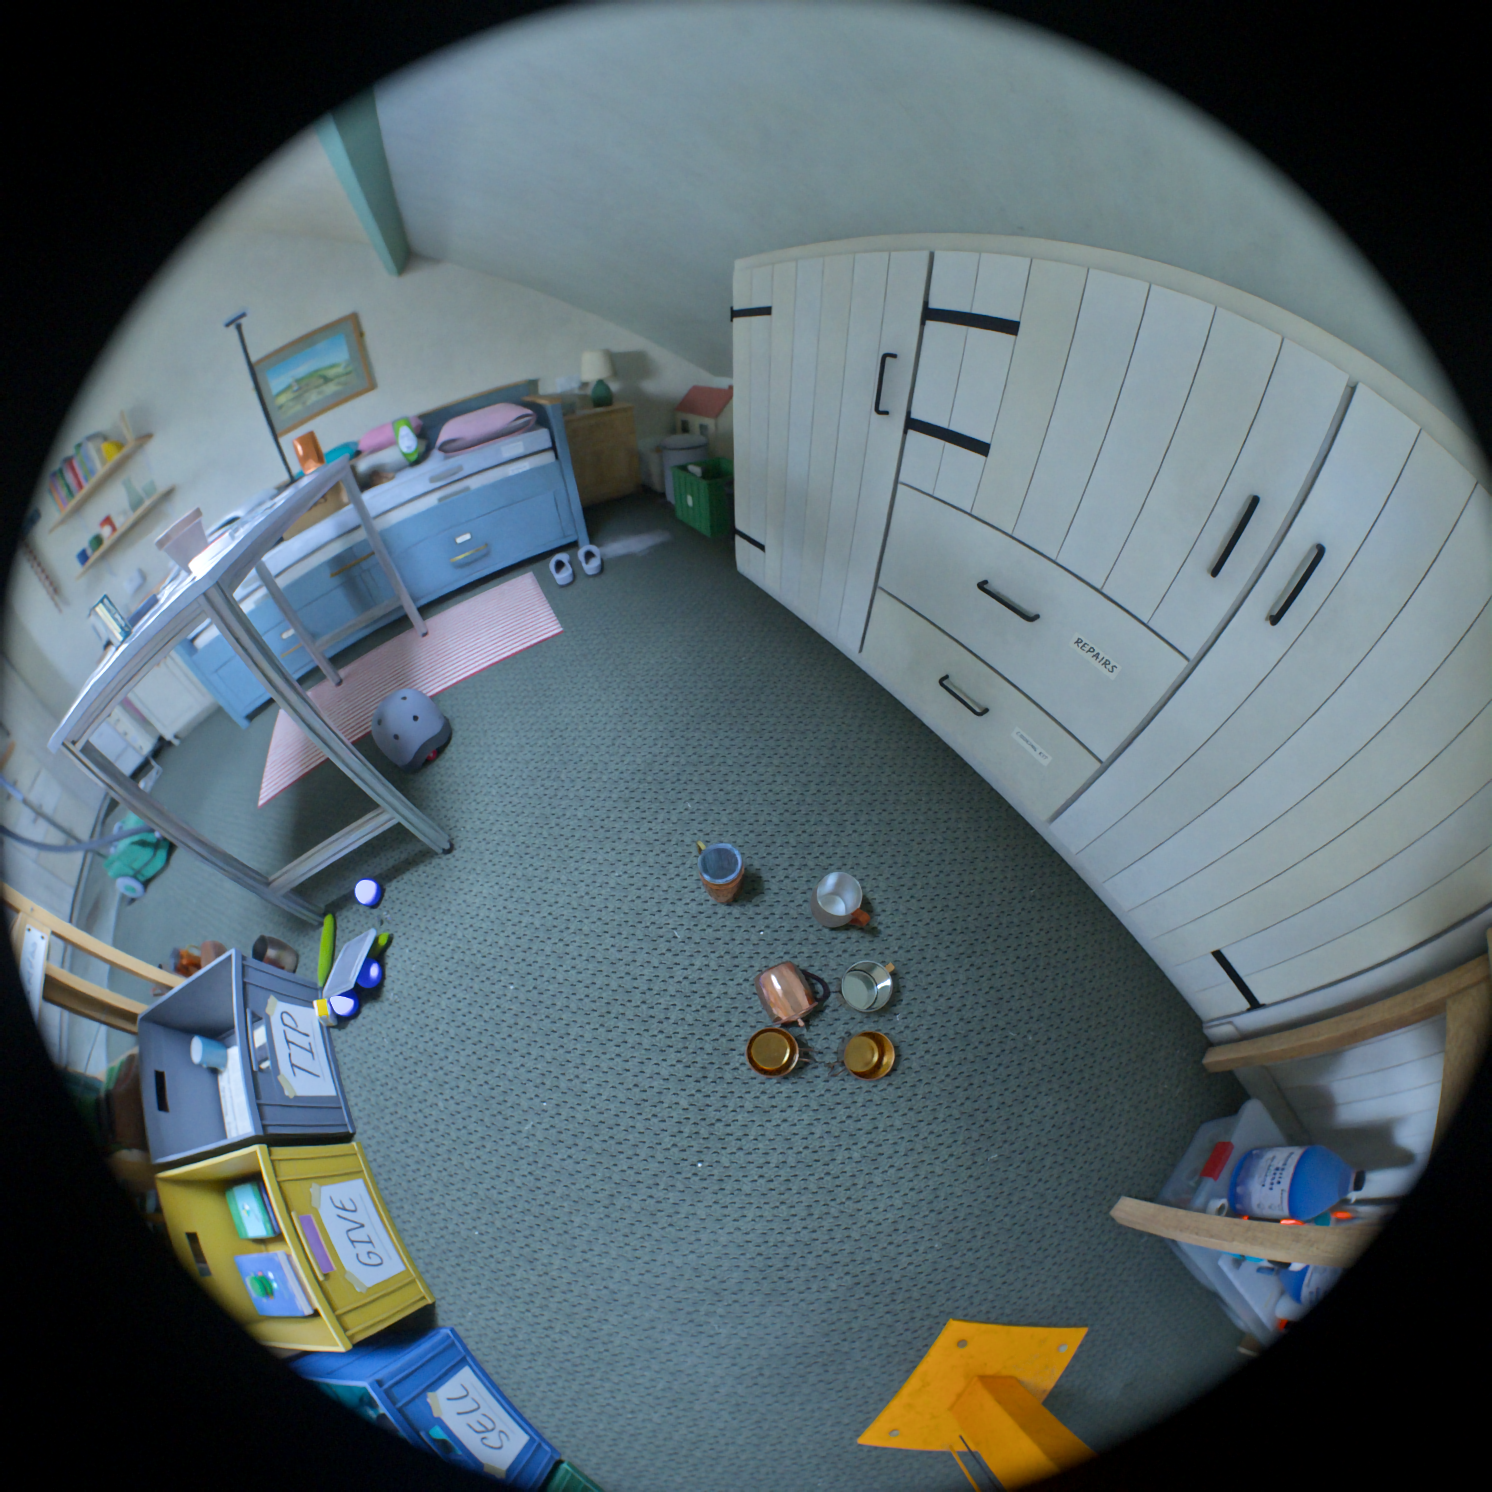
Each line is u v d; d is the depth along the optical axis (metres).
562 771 1.026
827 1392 0.206
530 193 0.432
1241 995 0.485
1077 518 0.537
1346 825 0.275
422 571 1.369
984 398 0.543
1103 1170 0.447
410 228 0.498
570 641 1.349
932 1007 0.711
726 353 1.630
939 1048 0.660
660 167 0.356
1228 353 0.194
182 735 1.035
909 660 1.066
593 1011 0.691
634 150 0.298
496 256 0.836
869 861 0.905
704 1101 0.604
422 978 0.678
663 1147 0.545
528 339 1.437
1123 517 0.469
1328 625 0.249
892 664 1.129
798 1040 0.679
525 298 1.245
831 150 0.254
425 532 1.274
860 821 0.965
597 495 2.144
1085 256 0.253
